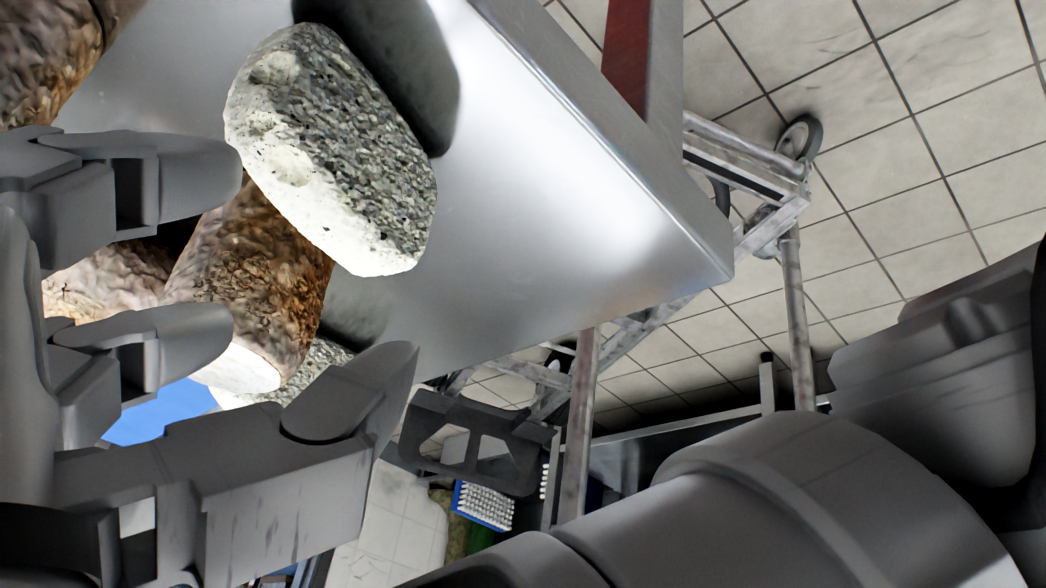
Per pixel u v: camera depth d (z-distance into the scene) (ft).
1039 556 0.346
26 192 0.471
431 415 6.726
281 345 0.980
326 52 0.792
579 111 0.901
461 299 1.311
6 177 0.461
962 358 0.368
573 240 1.117
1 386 0.326
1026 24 3.646
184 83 0.950
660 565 0.289
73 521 0.293
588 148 0.946
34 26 0.782
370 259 0.857
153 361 0.677
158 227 1.255
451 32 0.822
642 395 7.853
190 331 0.700
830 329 6.246
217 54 0.900
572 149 0.952
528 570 0.292
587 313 1.289
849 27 3.806
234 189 0.679
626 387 7.746
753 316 6.251
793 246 3.959
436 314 1.370
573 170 0.985
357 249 0.838
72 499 0.352
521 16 0.854
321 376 0.500
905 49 3.866
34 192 0.473
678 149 1.293
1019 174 4.478
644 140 1.025
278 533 0.426
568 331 1.352
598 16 3.977
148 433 2.117
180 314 0.706
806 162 3.969
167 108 0.996
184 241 1.281
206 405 1.842
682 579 0.283
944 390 0.371
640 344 6.936
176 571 0.410
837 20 3.782
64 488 0.357
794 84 4.164
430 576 0.324
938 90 4.052
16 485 0.305
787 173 4.014
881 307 5.867
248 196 1.042
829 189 4.833
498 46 0.829
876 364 0.413
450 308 1.344
